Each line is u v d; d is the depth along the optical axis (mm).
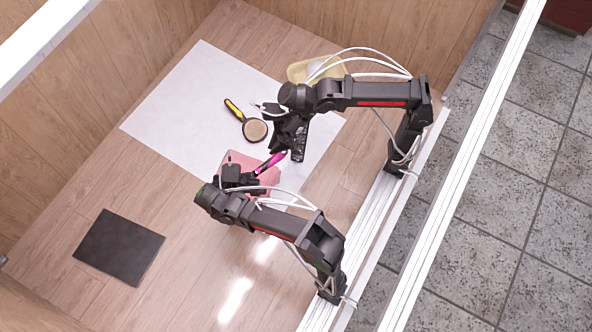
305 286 1431
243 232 1495
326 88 1144
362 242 1454
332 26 1751
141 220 1500
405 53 1673
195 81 1728
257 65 1769
